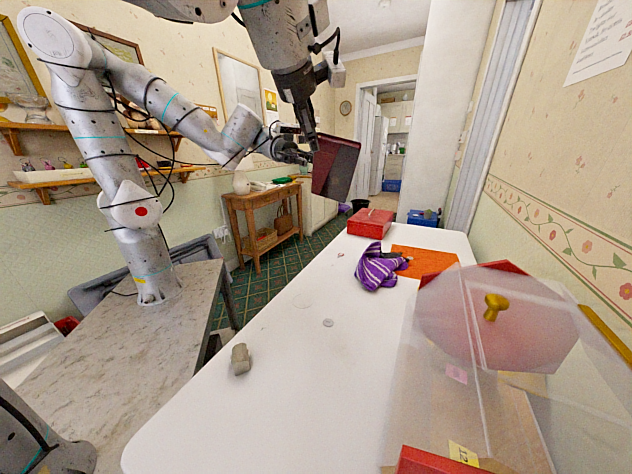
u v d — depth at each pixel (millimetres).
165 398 479
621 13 388
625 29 371
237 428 333
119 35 1111
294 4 268
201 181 1645
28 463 300
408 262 784
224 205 1875
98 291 1165
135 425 434
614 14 404
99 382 516
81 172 946
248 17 276
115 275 1208
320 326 515
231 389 386
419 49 2774
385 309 564
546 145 546
